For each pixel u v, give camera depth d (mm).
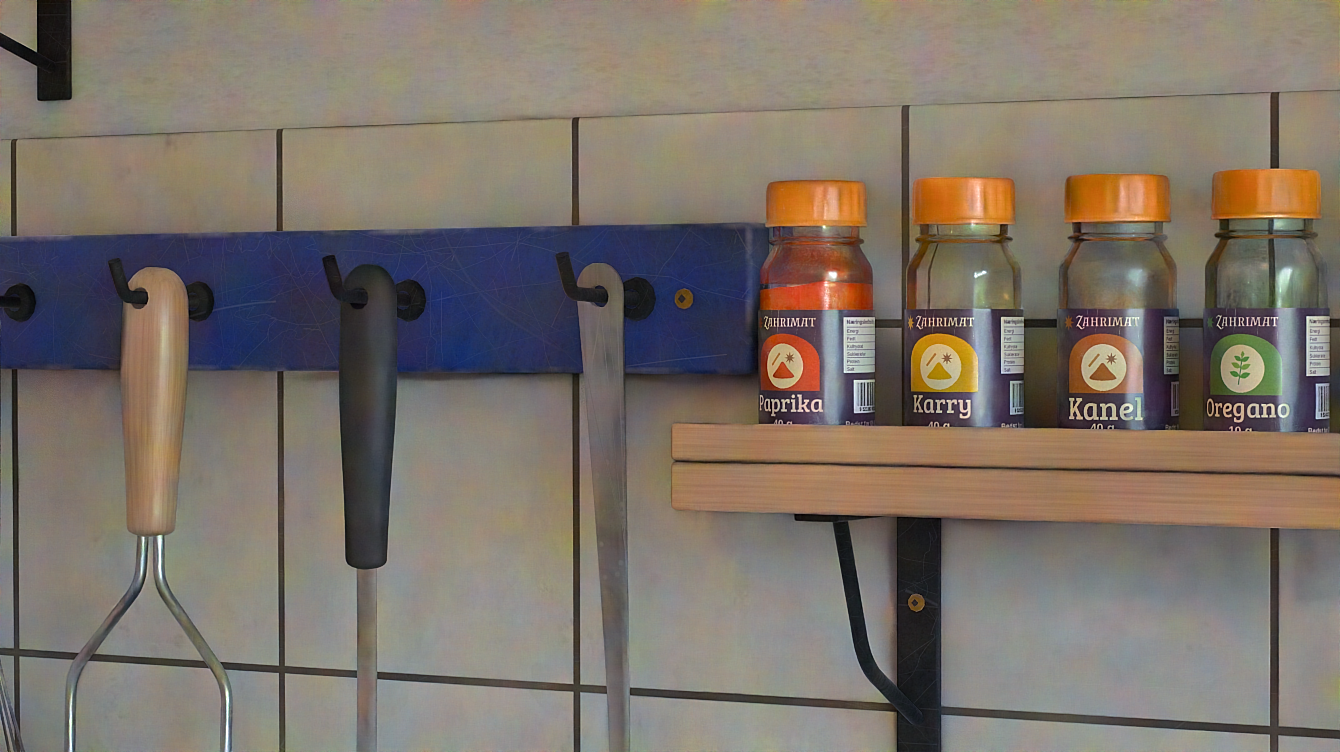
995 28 1282
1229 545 1230
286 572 1444
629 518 1358
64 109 1511
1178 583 1240
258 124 1457
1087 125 1255
